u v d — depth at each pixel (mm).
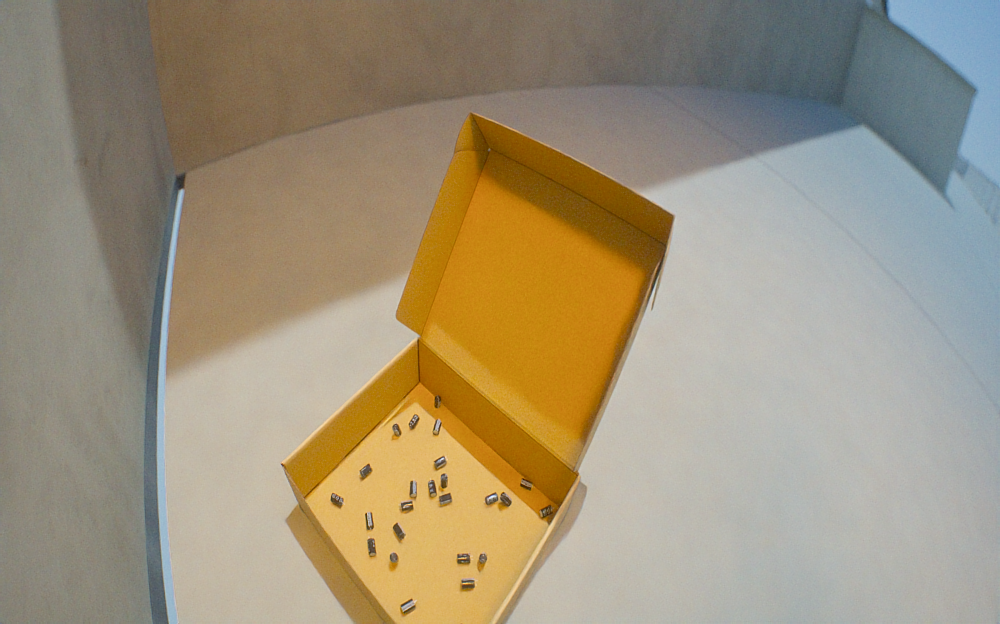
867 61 7101
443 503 623
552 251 627
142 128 876
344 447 652
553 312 619
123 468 470
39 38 282
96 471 378
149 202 900
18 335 243
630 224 574
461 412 728
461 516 620
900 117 6604
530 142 571
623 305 571
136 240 755
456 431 725
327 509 595
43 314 309
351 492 622
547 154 569
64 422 321
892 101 6715
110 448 442
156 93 1056
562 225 623
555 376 609
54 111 356
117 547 374
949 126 5150
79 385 384
